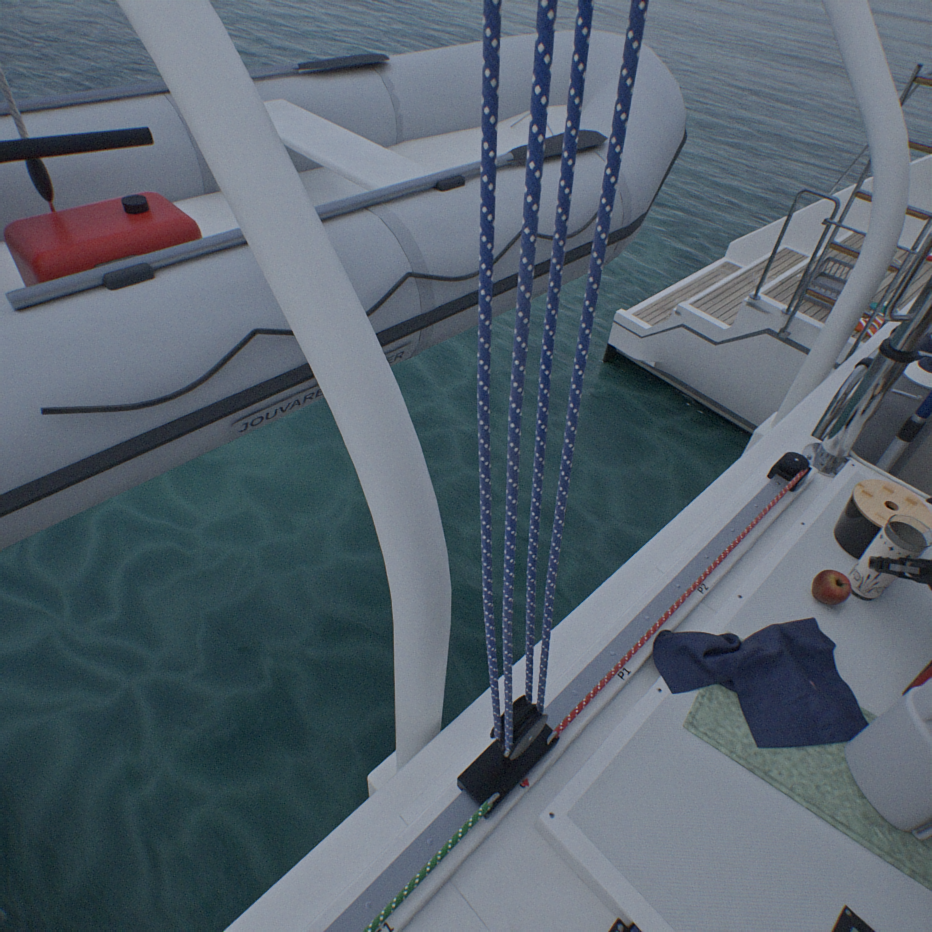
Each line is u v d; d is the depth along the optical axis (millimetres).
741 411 4152
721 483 1662
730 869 813
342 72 2408
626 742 923
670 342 4249
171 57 670
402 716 1125
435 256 1527
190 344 1193
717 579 1170
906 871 823
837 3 1665
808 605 1122
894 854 836
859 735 902
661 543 1498
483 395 479
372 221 1478
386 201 1557
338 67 2431
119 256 1471
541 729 824
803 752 926
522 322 411
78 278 1146
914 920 788
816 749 930
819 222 4760
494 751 876
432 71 2534
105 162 1902
